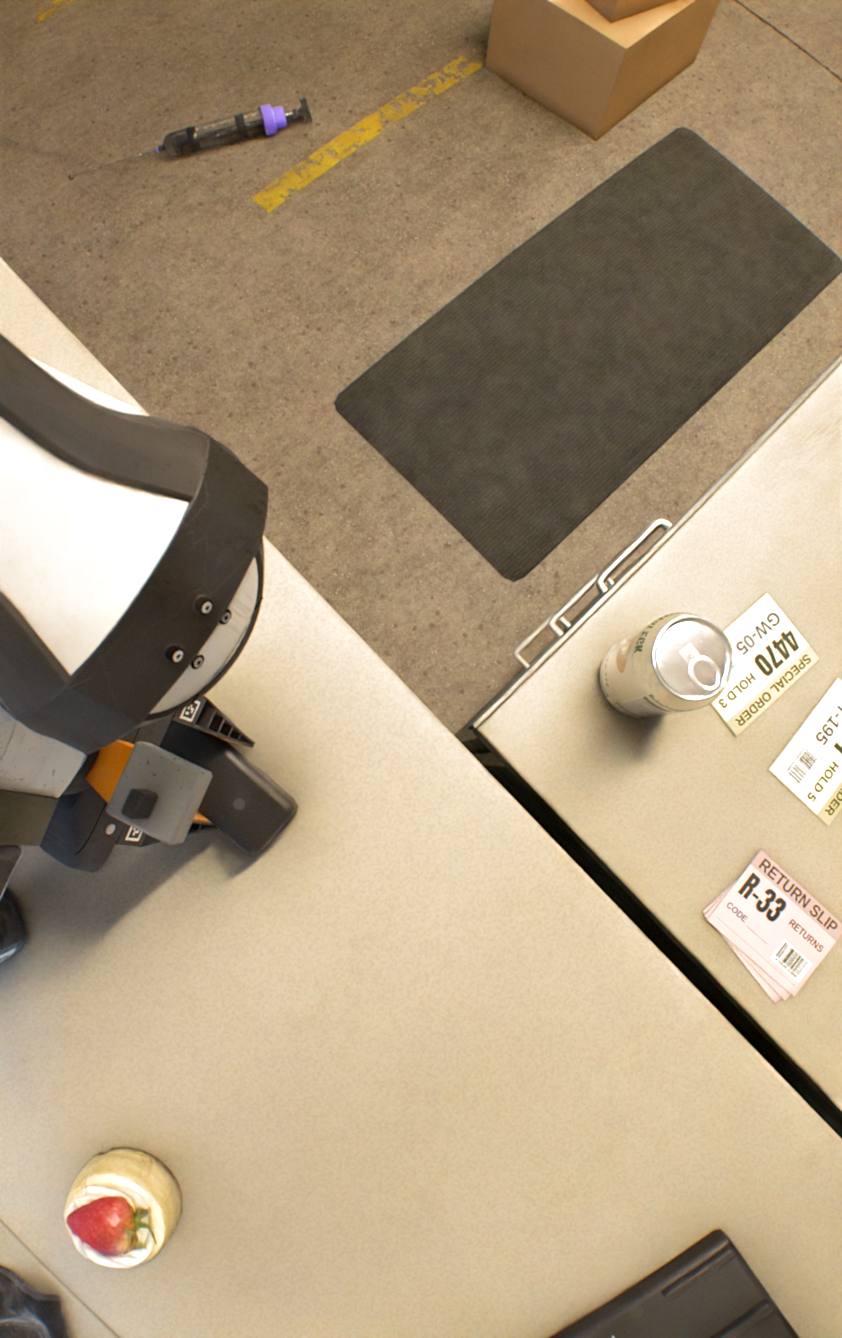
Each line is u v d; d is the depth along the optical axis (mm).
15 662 185
